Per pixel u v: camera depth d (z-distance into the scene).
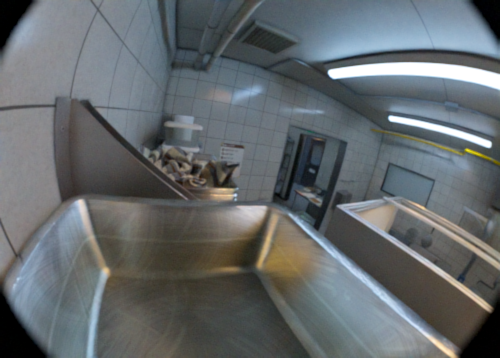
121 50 0.224
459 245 0.897
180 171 0.398
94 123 0.149
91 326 0.057
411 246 1.631
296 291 0.149
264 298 0.166
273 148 1.593
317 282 0.130
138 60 0.348
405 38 0.339
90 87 0.165
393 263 0.328
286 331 0.121
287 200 5.070
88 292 0.083
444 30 0.149
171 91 1.098
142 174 0.198
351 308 0.090
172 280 0.162
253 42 0.826
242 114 1.376
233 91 1.282
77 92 0.133
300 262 0.156
